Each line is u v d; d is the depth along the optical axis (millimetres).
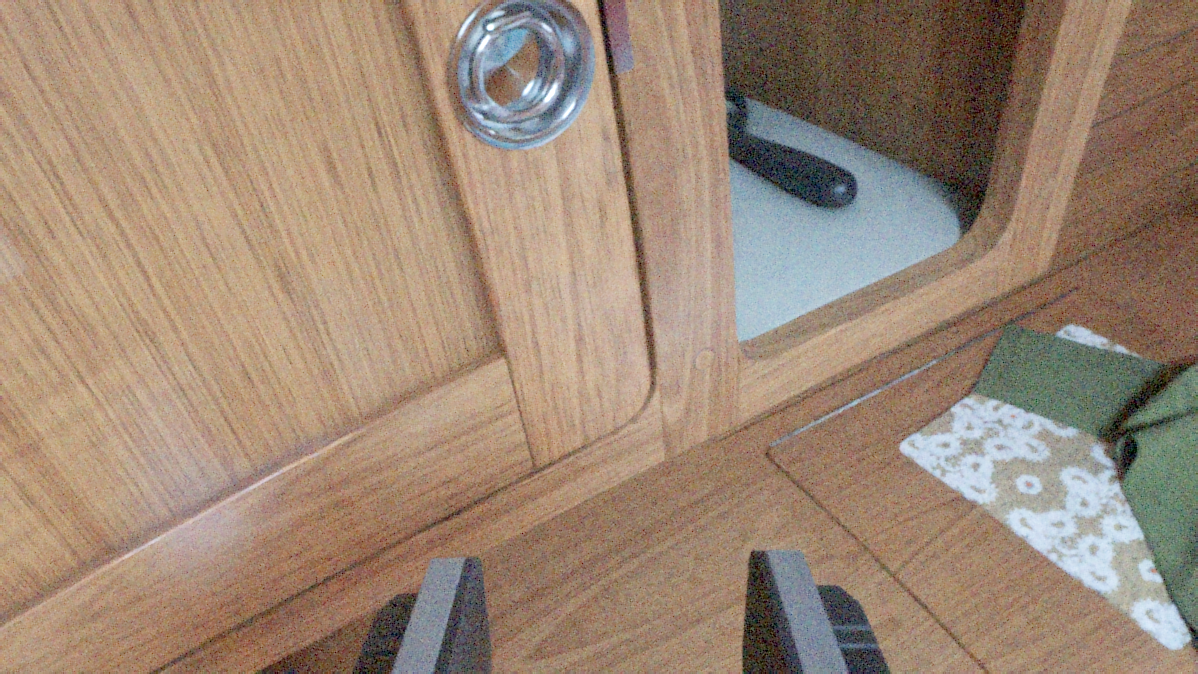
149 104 188
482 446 304
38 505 260
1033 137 282
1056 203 312
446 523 325
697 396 323
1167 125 720
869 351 340
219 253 224
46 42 169
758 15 409
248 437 273
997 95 308
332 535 309
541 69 219
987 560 660
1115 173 744
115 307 224
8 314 213
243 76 191
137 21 173
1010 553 656
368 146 217
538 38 212
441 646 103
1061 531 647
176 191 207
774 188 394
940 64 325
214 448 271
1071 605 613
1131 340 738
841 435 782
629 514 778
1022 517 667
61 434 246
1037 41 259
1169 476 629
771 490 770
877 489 735
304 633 339
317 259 237
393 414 281
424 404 282
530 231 247
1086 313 775
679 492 775
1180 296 750
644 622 709
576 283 267
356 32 192
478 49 202
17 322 216
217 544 292
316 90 200
